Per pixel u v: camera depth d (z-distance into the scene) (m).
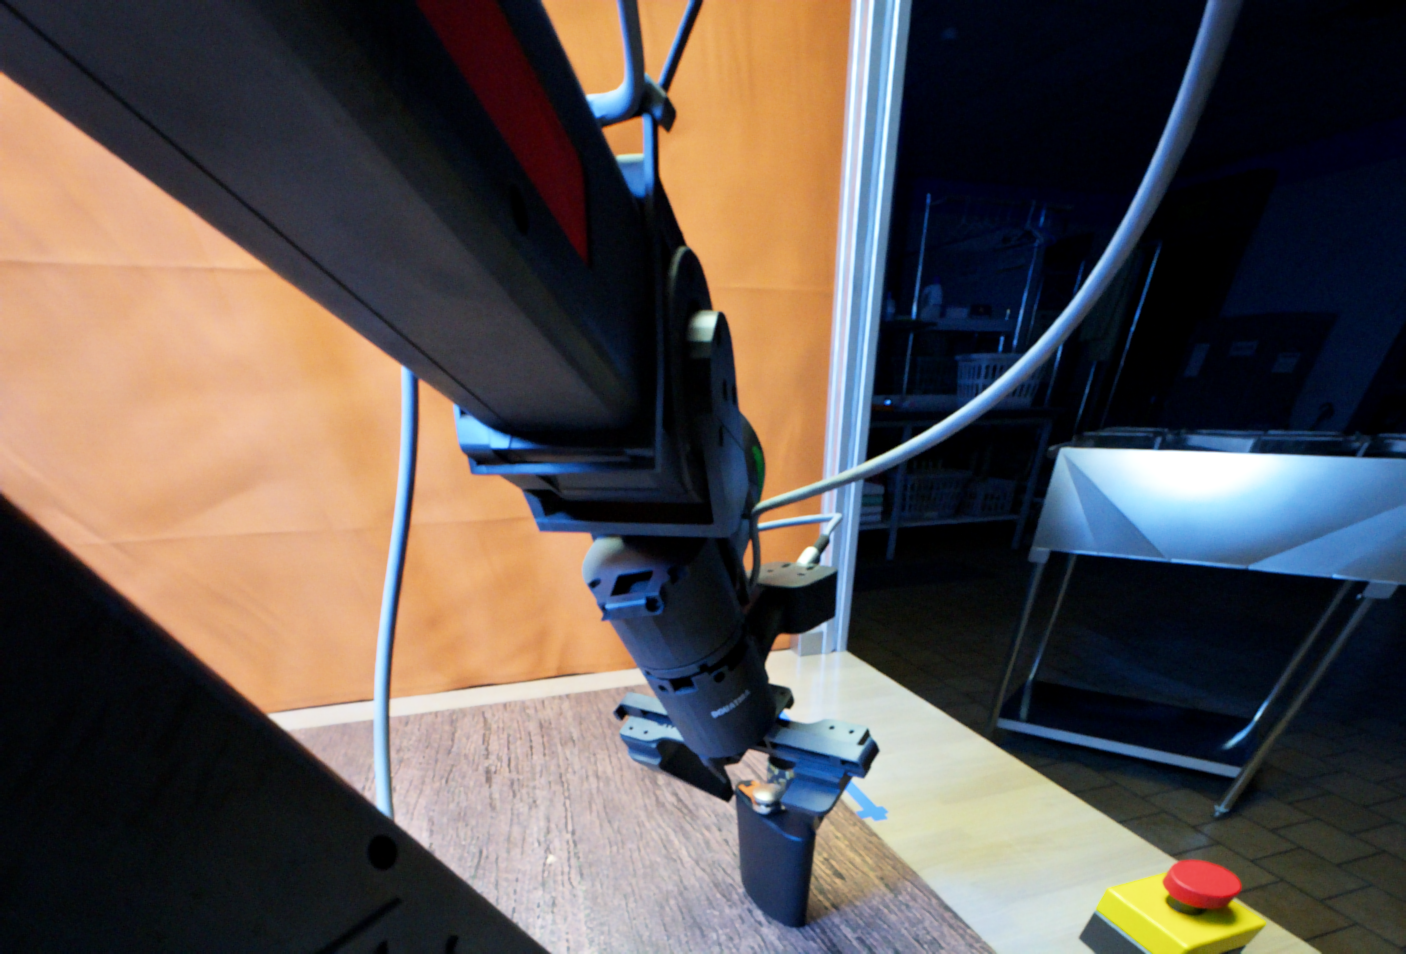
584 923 0.453
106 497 0.583
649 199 0.136
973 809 0.578
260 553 0.654
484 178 0.093
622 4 0.111
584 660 0.846
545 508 0.221
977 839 0.540
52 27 0.068
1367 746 2.206
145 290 0.512
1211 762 1.772
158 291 0.514
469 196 0.092
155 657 0.059
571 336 0.125
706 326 0.168
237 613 0.682
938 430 0.172
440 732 0.706
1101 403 12.221
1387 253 5.646
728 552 0.267
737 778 0.620
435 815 0.569
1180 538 1.469
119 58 0.071
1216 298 6.850
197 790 0.065
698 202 0.583
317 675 0.751
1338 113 5.337
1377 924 1.482
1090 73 4.608
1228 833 1.784
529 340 0.123
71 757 0.054
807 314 0.667
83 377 0.531
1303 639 1.807
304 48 0.069
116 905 0.059
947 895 0.481
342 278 0.107
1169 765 2.103
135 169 0.087
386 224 0.094
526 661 0.821
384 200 0.089
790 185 0.593
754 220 0.602
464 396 0.149
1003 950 0.434
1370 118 5.442
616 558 0.243
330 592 0.695
